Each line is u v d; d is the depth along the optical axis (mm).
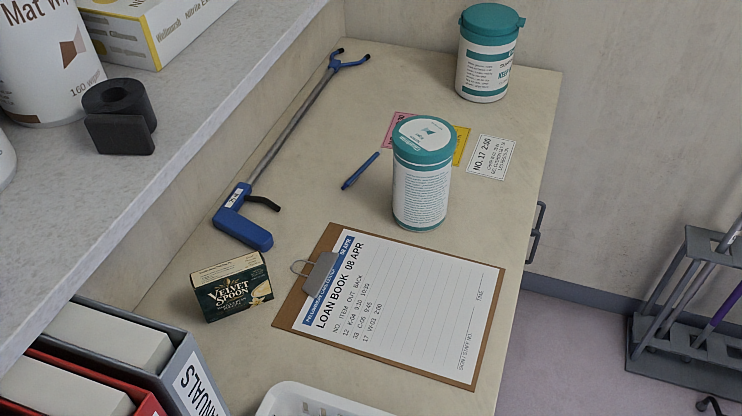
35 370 495
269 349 826
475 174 1083
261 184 1074
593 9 1231
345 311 864
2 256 415
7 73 476
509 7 1174
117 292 833
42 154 496
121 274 832
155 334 518
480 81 1202
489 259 936
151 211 866
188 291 902
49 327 526
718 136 1339
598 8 1226
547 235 1760
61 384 485
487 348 820
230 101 559
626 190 1539
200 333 847
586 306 1924
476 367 796
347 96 1273
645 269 1720
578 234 1713
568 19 1265
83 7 559
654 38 1231
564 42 1306
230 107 561
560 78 1308
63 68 494
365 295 884
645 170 1474
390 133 1174
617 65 1301
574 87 1377
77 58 503
